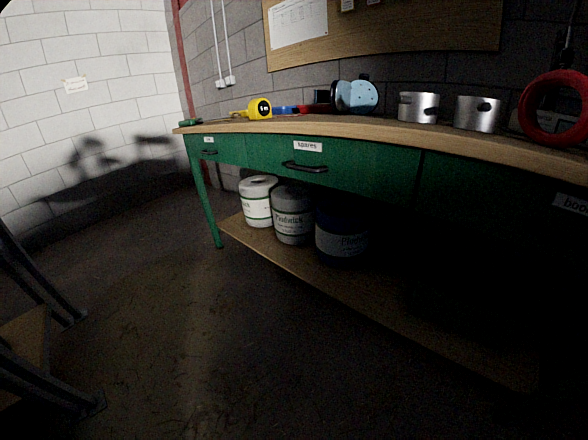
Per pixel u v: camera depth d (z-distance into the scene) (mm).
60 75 1190
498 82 532
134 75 1676
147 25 1512
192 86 1839
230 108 1607
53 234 1603
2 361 293
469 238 874
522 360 478
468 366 513
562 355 564
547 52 379
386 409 575
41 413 451
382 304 769
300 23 865
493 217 307
